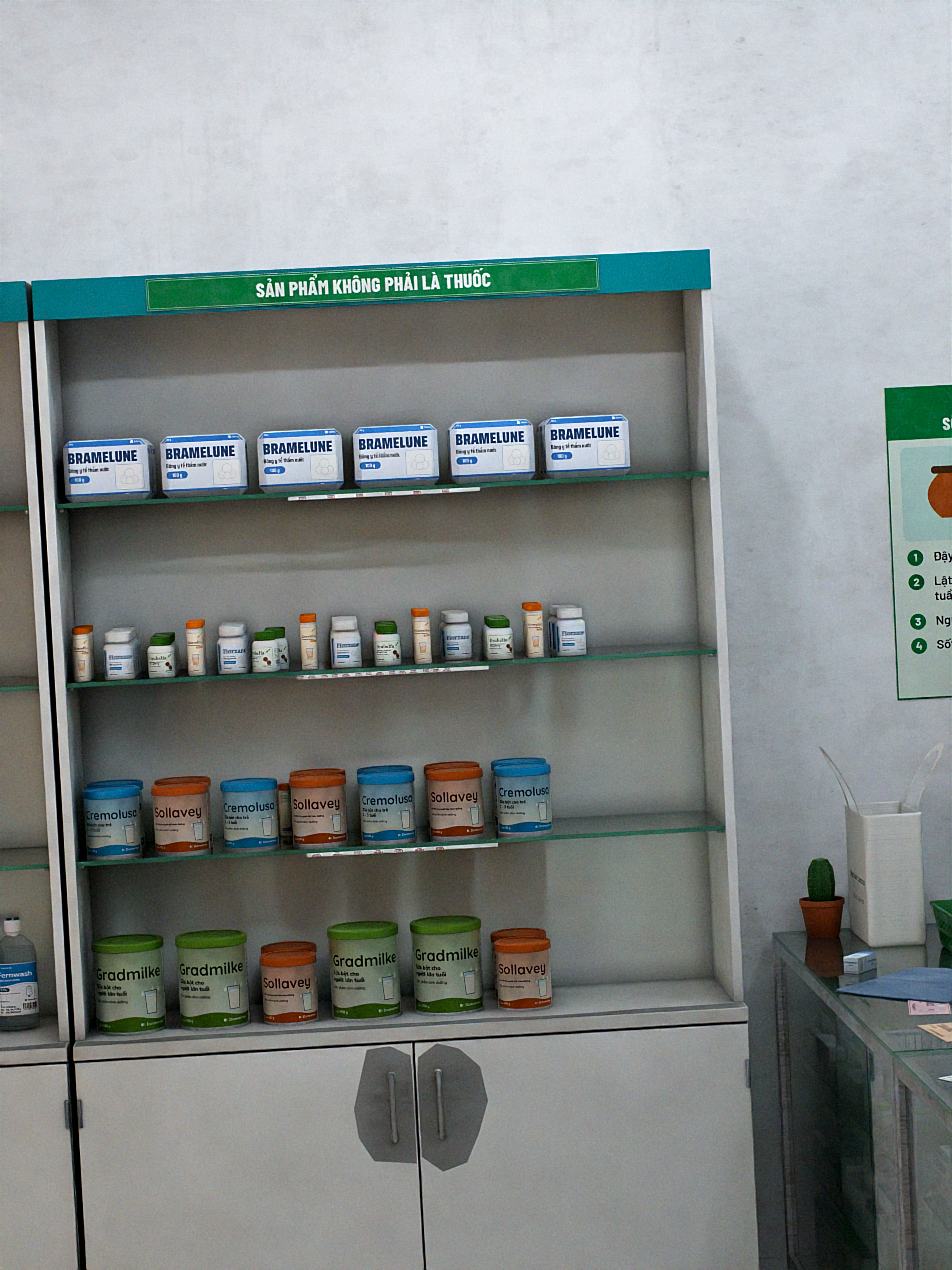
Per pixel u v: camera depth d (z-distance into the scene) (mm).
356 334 5575
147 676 5403
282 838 5530
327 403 5578
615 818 5582
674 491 5619
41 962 5604
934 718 5698
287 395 5574
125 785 5430
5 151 5557
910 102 5637
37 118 5557
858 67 5629
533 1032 5316
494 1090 5320
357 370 5578
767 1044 5713
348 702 5608
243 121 5576
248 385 5569
